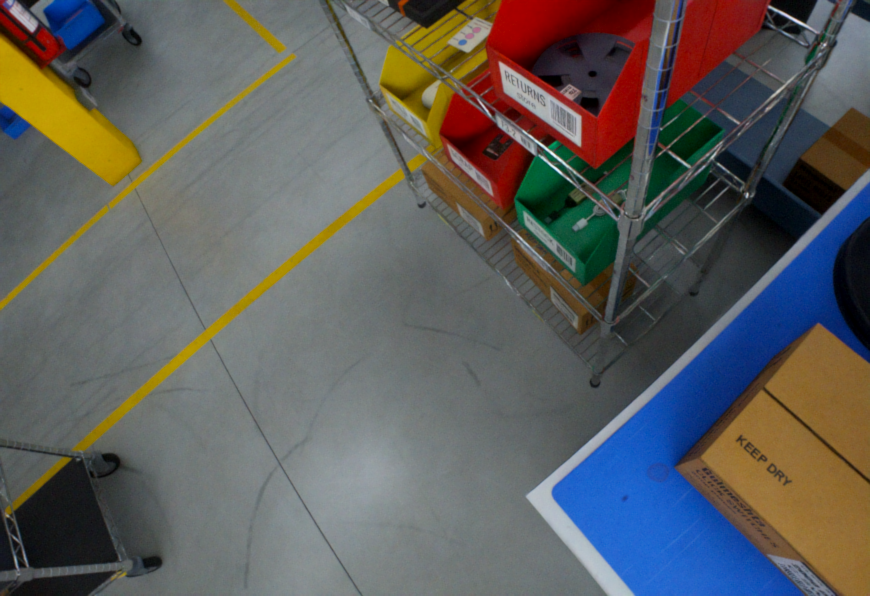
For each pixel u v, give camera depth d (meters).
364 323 1.759
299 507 1.575
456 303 1.706
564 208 1.106
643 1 0.761
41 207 2.490
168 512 1.672
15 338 2.179
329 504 1.558
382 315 1.754
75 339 2.074
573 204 1.094
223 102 2.400
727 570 0.537
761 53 1.789
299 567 1.504
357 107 2.152
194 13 2.809
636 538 0.575
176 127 2.424
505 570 1.372
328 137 2.125
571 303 1.290
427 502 1.493
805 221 1.267
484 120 1.203
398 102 1.226
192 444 1.747
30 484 1.858
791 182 1.370
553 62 0.716
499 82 0.716
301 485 1.601
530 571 1.356
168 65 2.662
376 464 1.571
